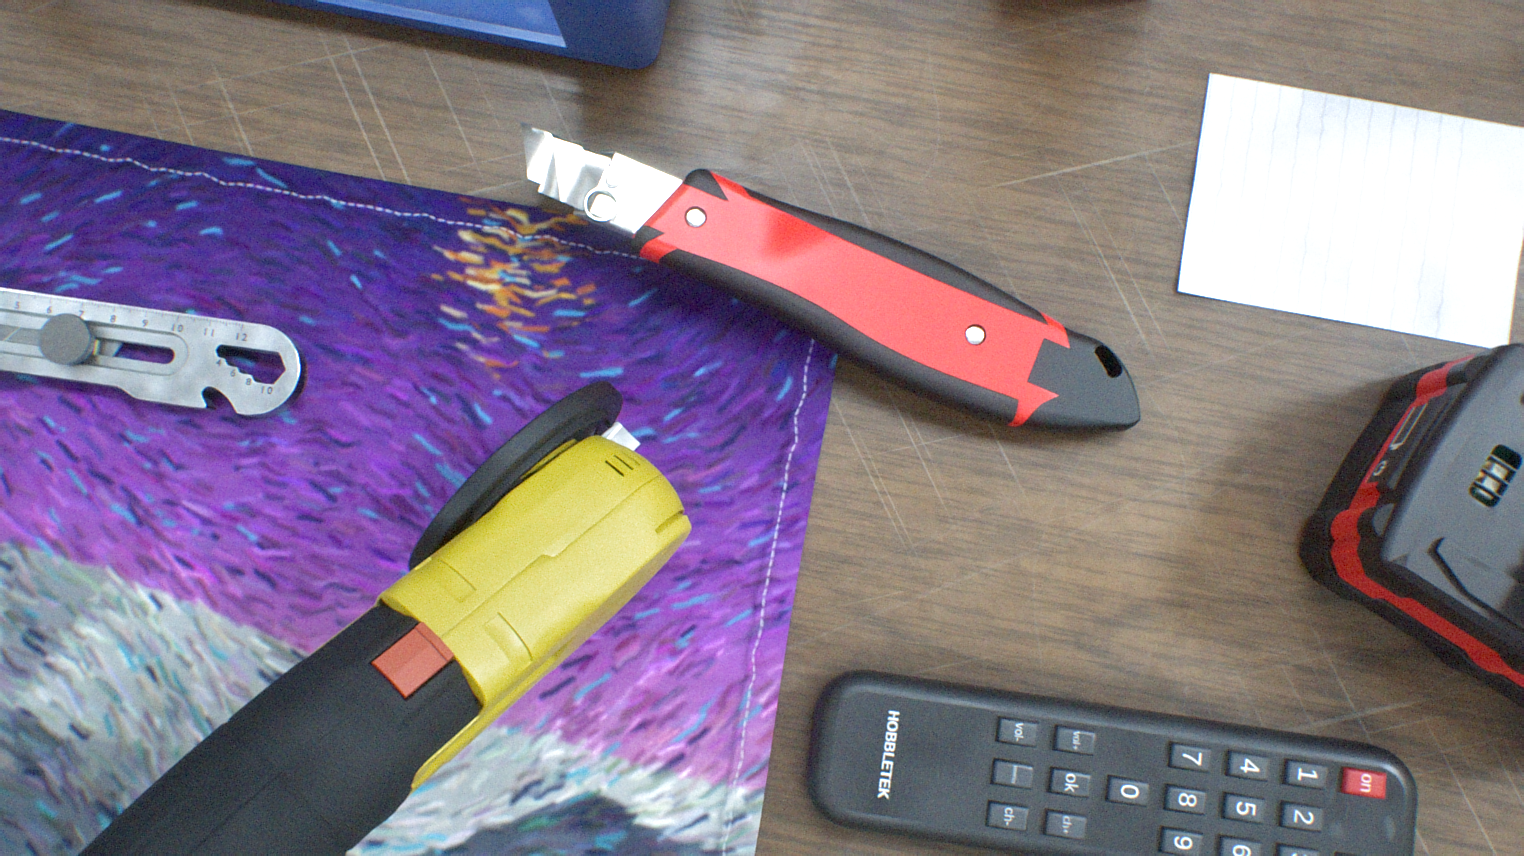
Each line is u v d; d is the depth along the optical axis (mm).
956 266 383
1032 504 391
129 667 386
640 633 387
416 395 396
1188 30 409
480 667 286
